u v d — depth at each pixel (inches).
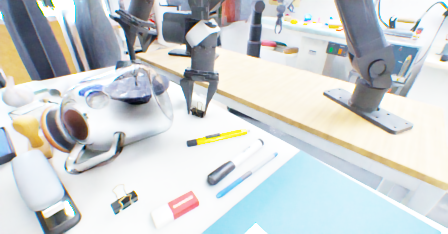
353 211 10.75
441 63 50.16
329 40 67.96
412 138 16.12
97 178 12.82
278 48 92.54
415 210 14.15
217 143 16.16
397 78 59.09
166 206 10.90
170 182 12.79
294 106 19.75
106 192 11.99
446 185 12.47
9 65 65.16
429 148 15.14
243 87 23.01
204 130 17.54
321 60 74.95
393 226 10.15
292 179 12.40
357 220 10.33
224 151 15.41
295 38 97.74
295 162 13.63
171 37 18.33
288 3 61.42
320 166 13.42
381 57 16.09
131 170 13.48
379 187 26.99
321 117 18.23
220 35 130.66
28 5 23.04
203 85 23.91
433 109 20.44
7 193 11.67
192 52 18.60
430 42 67.14
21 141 15.40
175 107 20.62
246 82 24.26
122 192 12.04
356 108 18.88
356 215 10.56
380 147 15.00
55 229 9.80
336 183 12.28
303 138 17.88
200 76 18.12
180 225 10.53
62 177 12.77
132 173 13.27
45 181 9.71
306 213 10.54
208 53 18.30
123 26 23.99
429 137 16.33
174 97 22.43
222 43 131.97
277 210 10.61
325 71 78.72
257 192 11.50
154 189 12.31
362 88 18.13
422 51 69.20
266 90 22.59
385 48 15.72
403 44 56.23
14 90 18.56
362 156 15.17
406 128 16.72
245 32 116.47
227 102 22.44
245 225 9.87
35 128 13.39
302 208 10.77
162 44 182.68
